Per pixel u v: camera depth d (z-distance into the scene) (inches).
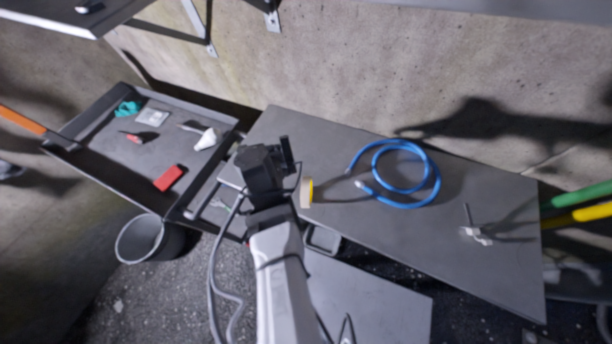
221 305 48.82
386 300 18.89
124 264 55.75
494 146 21.15
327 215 22.44
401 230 20.95
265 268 8.37
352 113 26.04
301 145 27.42
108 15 14.49
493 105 17.77
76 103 37.05
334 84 23.38
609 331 39.42
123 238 49.60
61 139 32.74
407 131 24.58
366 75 20.65
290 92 27.79
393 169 24.39
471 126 20.37
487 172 23.08
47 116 34.35
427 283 47.01
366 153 25.83
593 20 5.87
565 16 6.03
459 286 18.24
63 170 38.53
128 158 33.32
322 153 26.47
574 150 18.05
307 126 28.94
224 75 31.03
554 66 13.91
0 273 35.56
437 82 18.19
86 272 48.50
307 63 22.55
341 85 23.06
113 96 40.05
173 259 55.14
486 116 18.86
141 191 29.97
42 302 42.56
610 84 13.46
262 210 12.70
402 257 19.74
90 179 42.93
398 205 21.70
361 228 21.43
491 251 19.27
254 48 24.02
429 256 19.56
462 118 20.06
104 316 50.07
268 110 31.24
